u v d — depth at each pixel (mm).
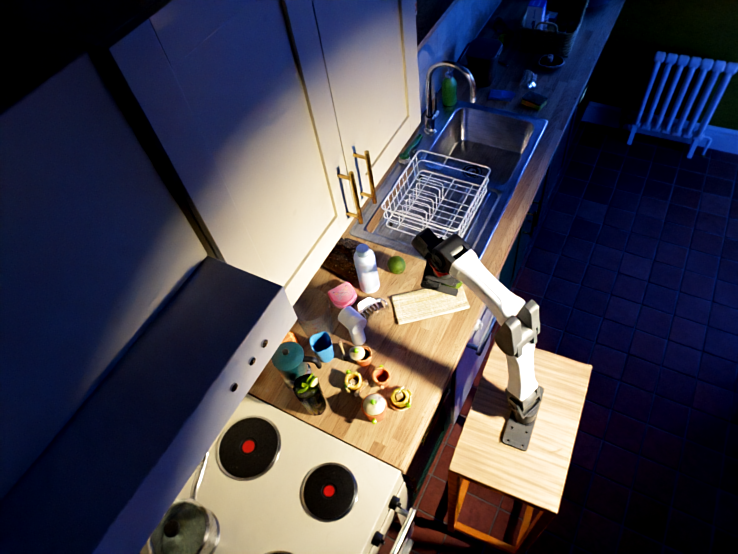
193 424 751
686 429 2299
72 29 634
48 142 593
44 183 604
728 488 2141
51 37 635
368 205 2060
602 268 2845
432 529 2181
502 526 2157
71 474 707
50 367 693
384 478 1446
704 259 2801
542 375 1554
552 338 2632
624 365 2506
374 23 1132
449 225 1963
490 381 1562
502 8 2821
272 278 1101
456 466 1429
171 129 721
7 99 555
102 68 634
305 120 1019
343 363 1672
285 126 968
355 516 1396
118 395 770
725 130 3148
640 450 2270
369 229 1992
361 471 1464
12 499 696
